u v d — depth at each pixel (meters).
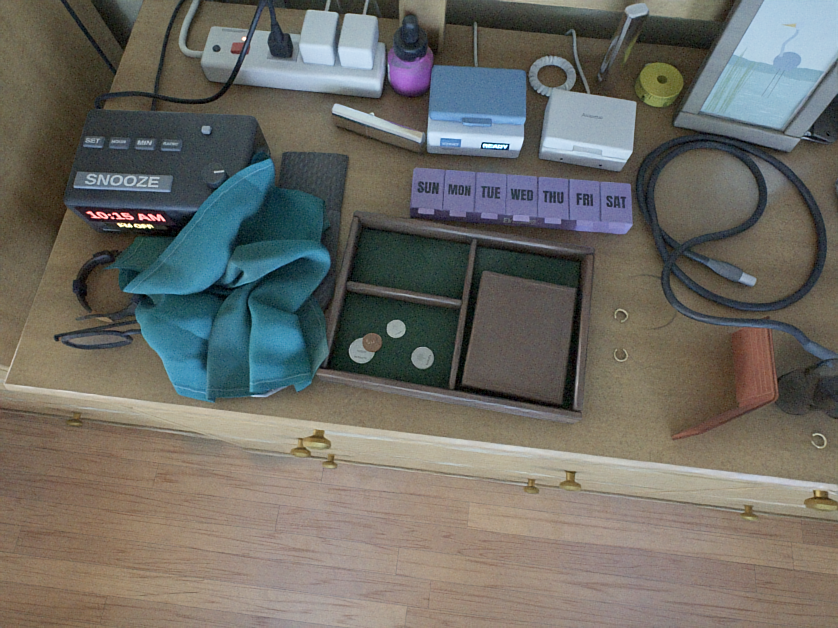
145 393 0.521
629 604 1.203
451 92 0.573
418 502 1.268
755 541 1.244
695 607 1.201
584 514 1.261
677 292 0.556
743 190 0.593
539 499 1.271
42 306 0.548
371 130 0.596
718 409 0.519
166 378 0.526
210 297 0.524
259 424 0.691
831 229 0.579
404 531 1.248
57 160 0.673
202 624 1.187
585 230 0.575
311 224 0.549
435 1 0.580
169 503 1.265
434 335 0.533
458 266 0.556
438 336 0.533
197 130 0.538
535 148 0.609
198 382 0.516
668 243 0.567
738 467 0.502
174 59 0.646
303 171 0.590
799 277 0.562
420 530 1.249
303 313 0.534
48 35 0.635
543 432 0.511
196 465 1.292
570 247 0.540
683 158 0.606
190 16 0.655
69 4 0.663
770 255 0.569
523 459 0.713
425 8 0.590
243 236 0.542
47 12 0.630
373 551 1.235
